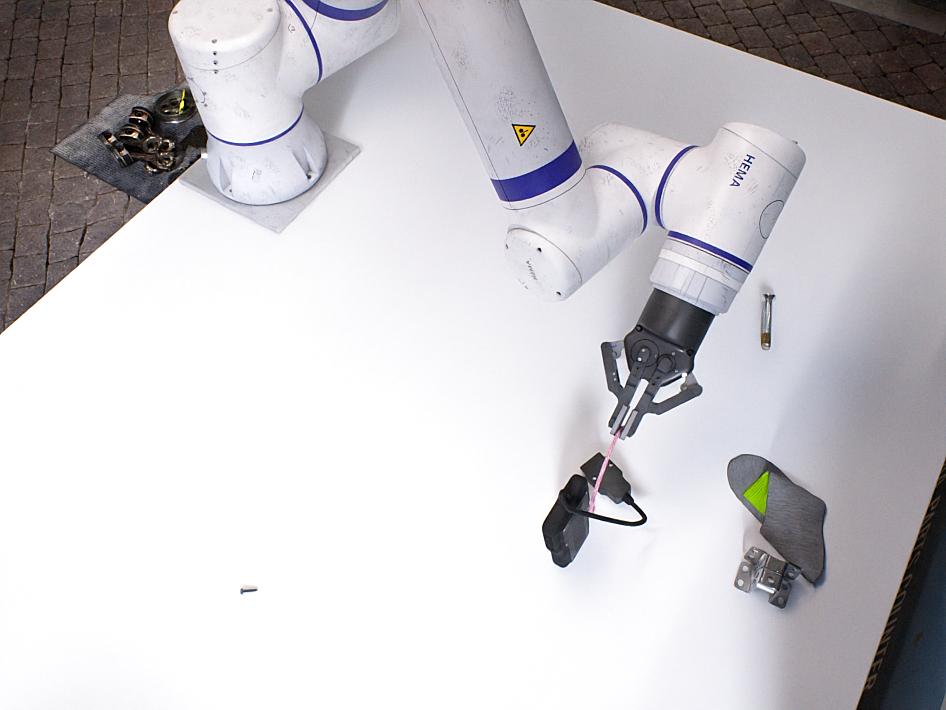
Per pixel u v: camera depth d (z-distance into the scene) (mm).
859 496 1038
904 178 1338
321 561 1009
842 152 1375
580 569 995
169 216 1333
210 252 1289
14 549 1027
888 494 1038
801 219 1295
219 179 1310
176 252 1291
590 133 984
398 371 1158
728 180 862
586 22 1587
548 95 819
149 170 2565
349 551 1015
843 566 989
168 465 1086
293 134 1272
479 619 965
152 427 1119
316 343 1188
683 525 1022
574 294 1225
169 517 1046
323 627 965
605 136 971
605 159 941
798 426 1094
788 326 1184
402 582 992
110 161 2620
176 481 1073
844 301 1205
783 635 946
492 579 991
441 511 1041
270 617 973
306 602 981
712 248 867
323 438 1103
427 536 1023
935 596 962
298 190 1324
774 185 858
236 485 1068
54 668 947
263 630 965
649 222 939
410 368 1160
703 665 931
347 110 1464
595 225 884
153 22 3029
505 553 1008
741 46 2866
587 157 977
